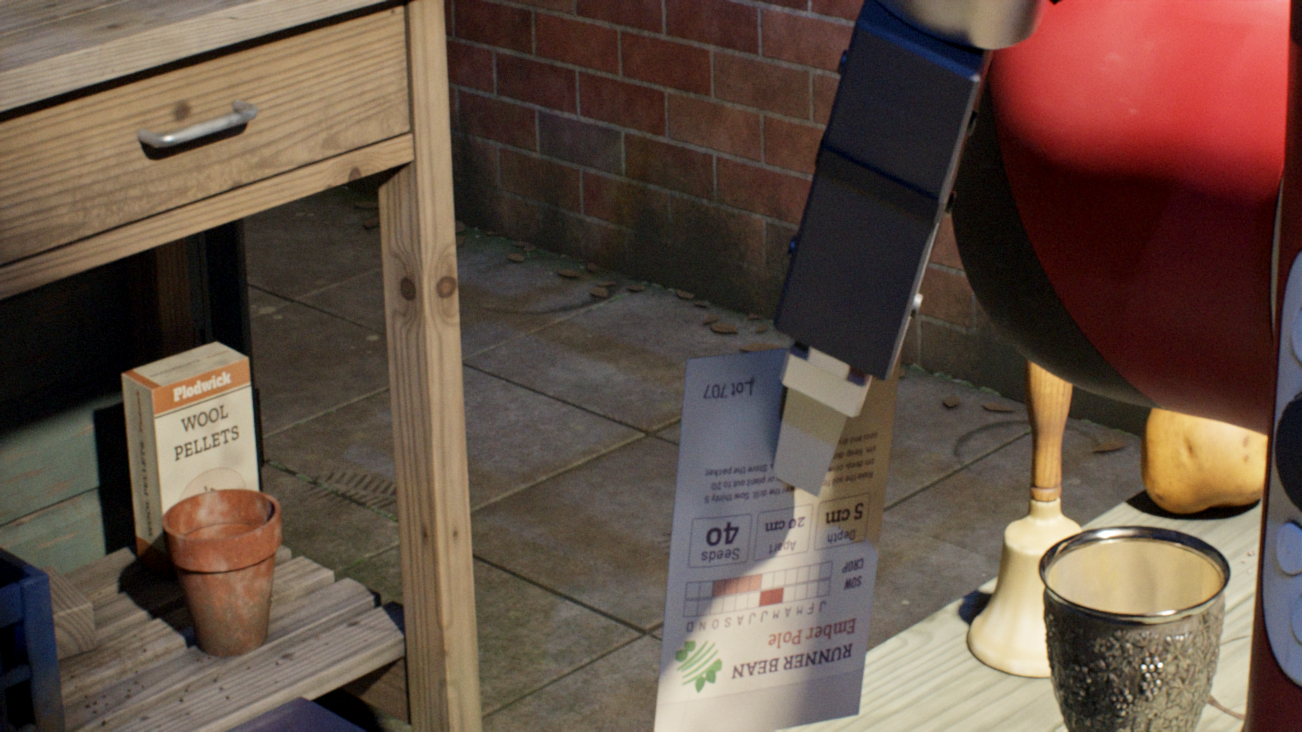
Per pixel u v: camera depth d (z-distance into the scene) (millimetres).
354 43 2521
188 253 3130
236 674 2714
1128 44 858
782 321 750
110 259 2353
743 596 808
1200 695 1095
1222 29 837
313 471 3897
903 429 3960
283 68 2463
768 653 820
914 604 3420
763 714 829
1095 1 872
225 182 2435
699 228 4478
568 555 3600
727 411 784
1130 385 887
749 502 797
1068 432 3919
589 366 4248
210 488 2940
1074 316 880
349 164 2541
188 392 2899
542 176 4749
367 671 2757
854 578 827
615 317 4451
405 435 2705
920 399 4065
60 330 3011
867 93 709
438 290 2645
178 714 2636
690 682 811
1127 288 855
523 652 3344
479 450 3950
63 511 3062
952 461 3842
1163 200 835
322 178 2519
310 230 4953
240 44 2422
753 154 4353
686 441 783
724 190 4420
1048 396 1372
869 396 807
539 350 4323
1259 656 763
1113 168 851
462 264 4733
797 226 4314
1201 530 1541
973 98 701
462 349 4347
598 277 4634
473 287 4620
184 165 2397
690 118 4443
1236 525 1545
